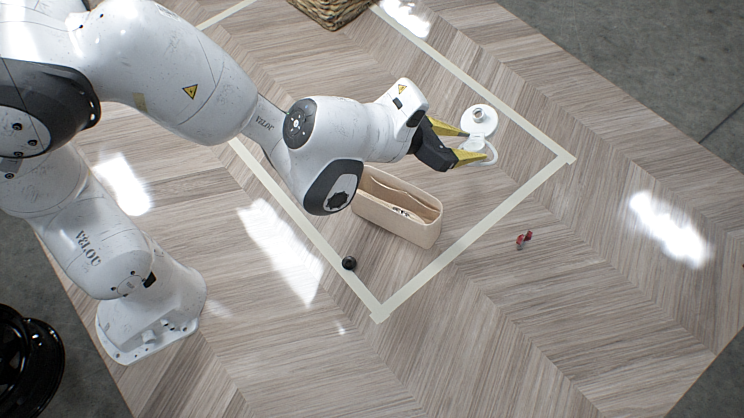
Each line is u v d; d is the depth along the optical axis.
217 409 0.924
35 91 0.416
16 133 0.423
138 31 0.457
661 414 0.891
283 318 1.002
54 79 0.428
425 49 1.339
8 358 1.736
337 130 0.659
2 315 1.790
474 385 0.927
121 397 1.792
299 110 0.663
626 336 0.959
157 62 0.472
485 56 1.319
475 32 1.363
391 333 0.979
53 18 0.458
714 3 2.634
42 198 0.590
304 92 1.283
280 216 1.113
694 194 1.100
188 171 1.180
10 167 0.537
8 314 1.787
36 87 0.417
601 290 1.004
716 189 1.104
